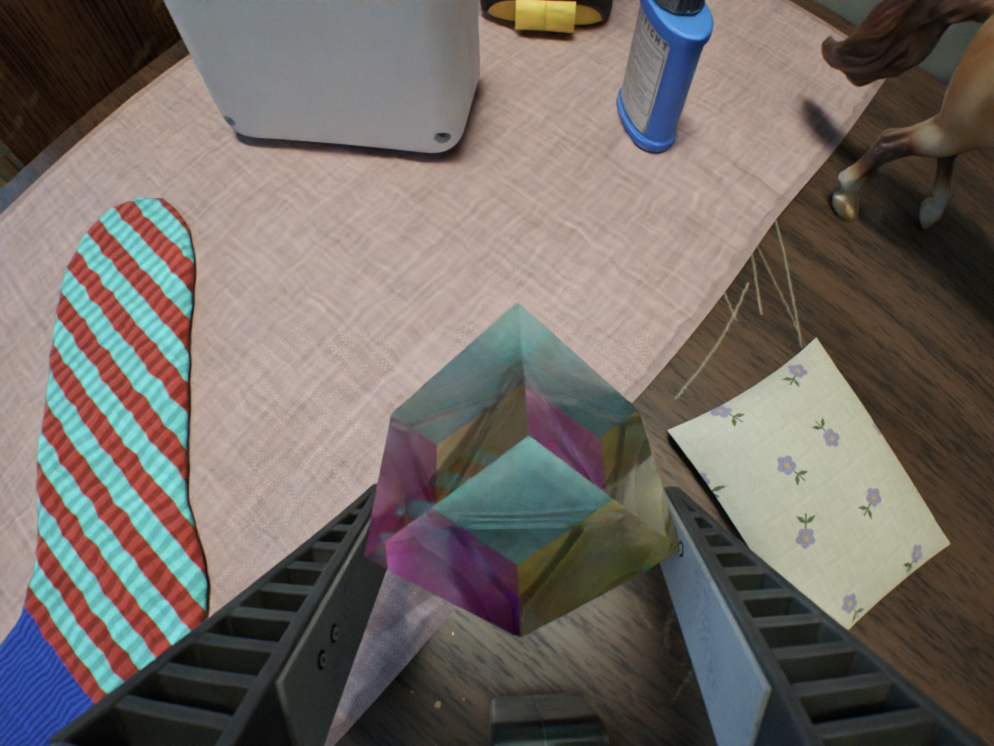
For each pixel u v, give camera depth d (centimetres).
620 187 23.6
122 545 17.9
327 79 20.2
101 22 29.1
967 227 23.4
